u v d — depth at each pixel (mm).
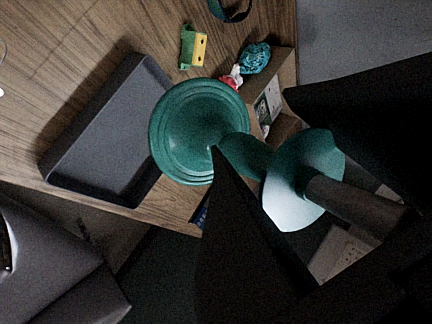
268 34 615
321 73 637
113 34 330
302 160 84
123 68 339
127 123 410
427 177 61
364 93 59
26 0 250
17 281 758
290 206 89
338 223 1366
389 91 53
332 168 93
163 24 380
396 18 415
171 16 384
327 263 1290
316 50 583
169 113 168
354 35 489
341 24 487
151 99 426
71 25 289
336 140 87
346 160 954
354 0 433
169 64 424
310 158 85
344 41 515
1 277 489
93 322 899
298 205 91
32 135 311
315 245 1364
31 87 287
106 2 306
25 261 760
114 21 324
